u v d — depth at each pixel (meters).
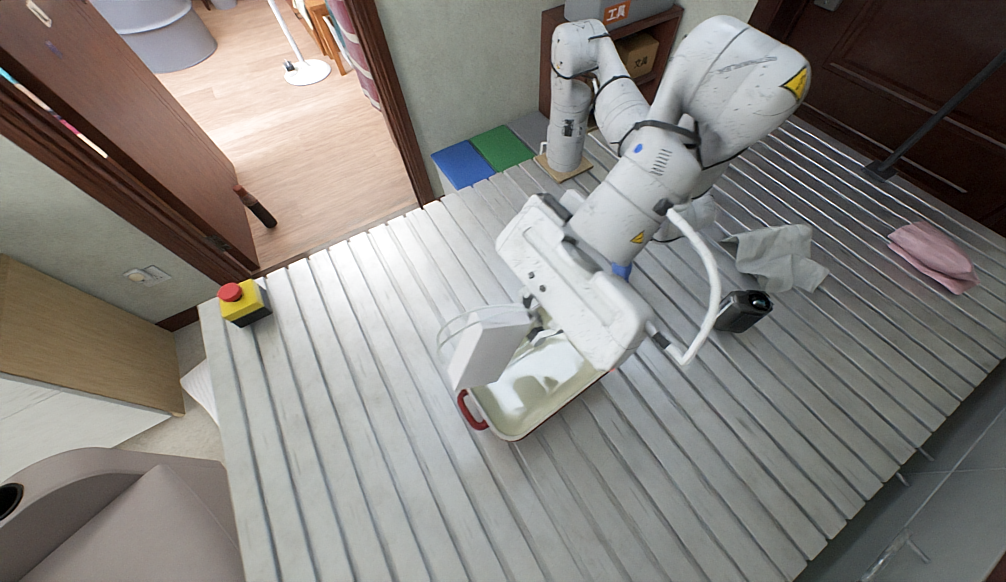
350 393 0.670
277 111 2.480
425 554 0.552
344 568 0.535
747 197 0.911
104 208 1.162
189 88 2.644
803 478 0.587
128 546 0.851
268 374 0.691
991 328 0.717
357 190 2.070
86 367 1.150
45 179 1.036
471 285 0.802
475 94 1.596
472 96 1.595
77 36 1.256
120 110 1.284
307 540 0.559
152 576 0.822
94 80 1.222
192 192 1.498
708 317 0.287
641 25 1.395
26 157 0.984
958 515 0.550
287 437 0.632
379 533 0.567
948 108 0.785
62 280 1.246
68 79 1.093
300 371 0.693
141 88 1.525
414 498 0.581
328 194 2.057
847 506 0.566
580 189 0.935
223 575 0.853
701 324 0.732
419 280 0.811
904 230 0.809
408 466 0.605
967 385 0.660
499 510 0.570
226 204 1.778
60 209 1.104
